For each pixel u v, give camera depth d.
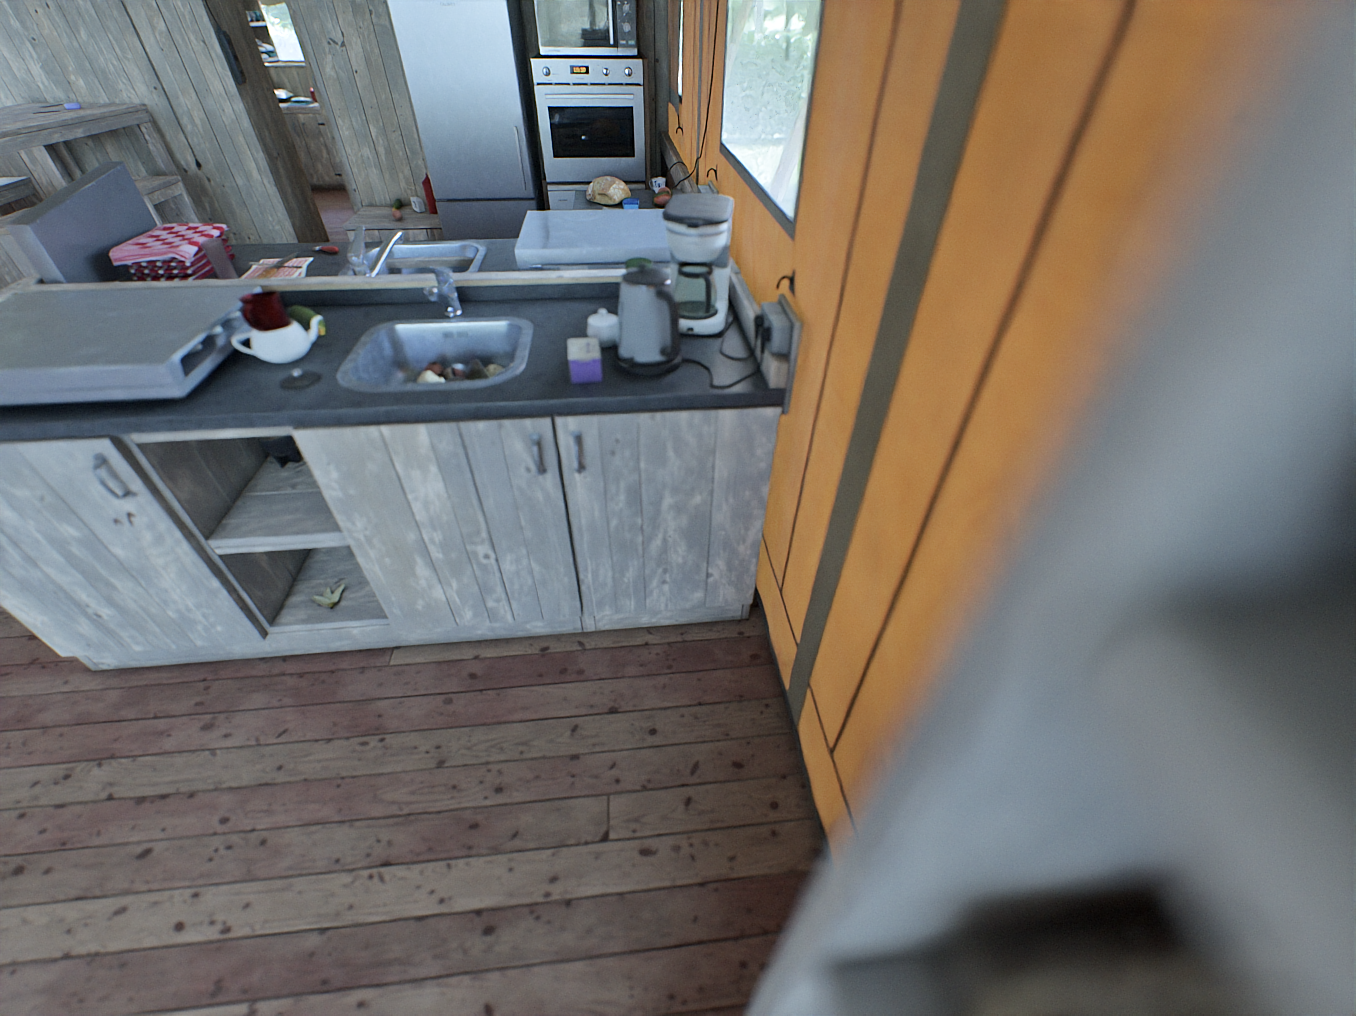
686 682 1.829
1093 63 0.520
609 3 2.917
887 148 0.919
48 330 1.347
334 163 6.290
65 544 1.455
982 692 0.159
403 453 1.386
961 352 0.751
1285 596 0.120
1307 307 0.081
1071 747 0.175
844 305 1.131
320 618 1.816
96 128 3.554
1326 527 0.115
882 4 0.903
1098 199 0.525
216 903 1.365
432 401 1.329
